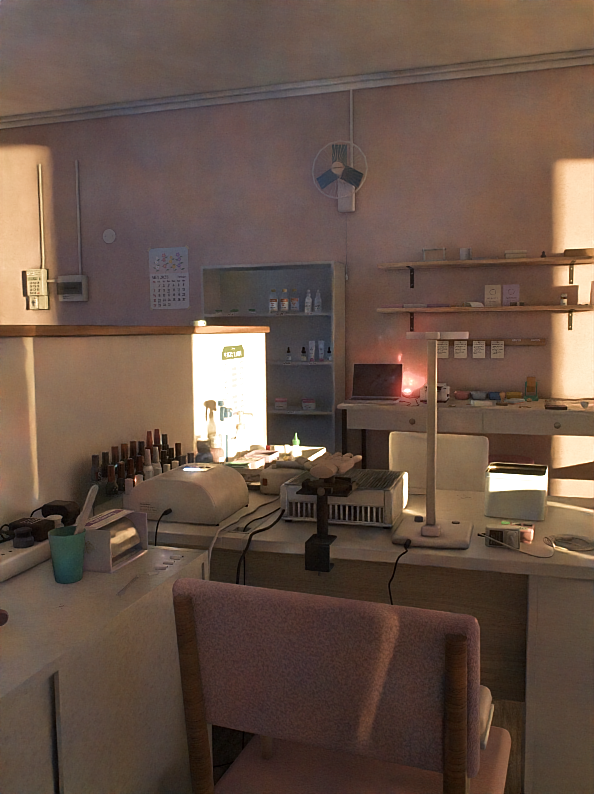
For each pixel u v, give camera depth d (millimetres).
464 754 854
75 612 1068
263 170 4628
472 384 4362
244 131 4642
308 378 4652
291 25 3629
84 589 1163
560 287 4166
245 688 965
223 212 4734
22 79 4360
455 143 4265
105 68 4196
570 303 4157
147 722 1158
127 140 4892
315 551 1392
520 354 4264
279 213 4622
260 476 1820
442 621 845
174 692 1250
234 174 4688
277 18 3546
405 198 4380
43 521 1321
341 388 4501
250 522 1536
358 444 4605
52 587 1174
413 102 4315
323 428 4652
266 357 4724
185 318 4883
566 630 1302
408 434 2419
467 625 835
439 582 1510
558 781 1331
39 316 5223
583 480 4223
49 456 1583
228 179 4704
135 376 1935
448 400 4196
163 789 1215
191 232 4814
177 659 1259
